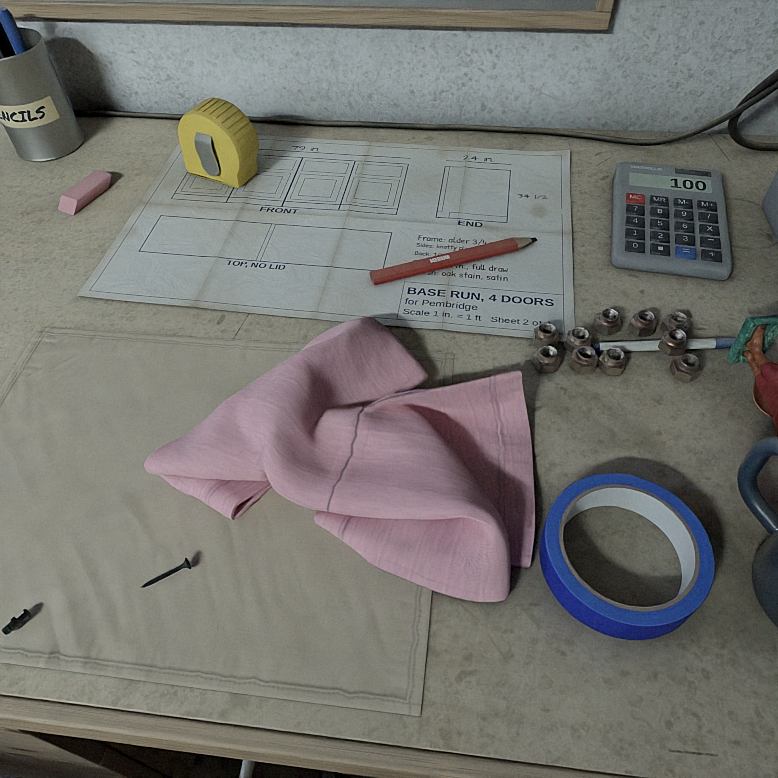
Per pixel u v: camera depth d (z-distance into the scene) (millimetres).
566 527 418
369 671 365
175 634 381
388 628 380
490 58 676
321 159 695
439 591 390
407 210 634
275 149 711
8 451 467
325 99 733
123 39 707
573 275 570
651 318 518
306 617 386
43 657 375
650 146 695
